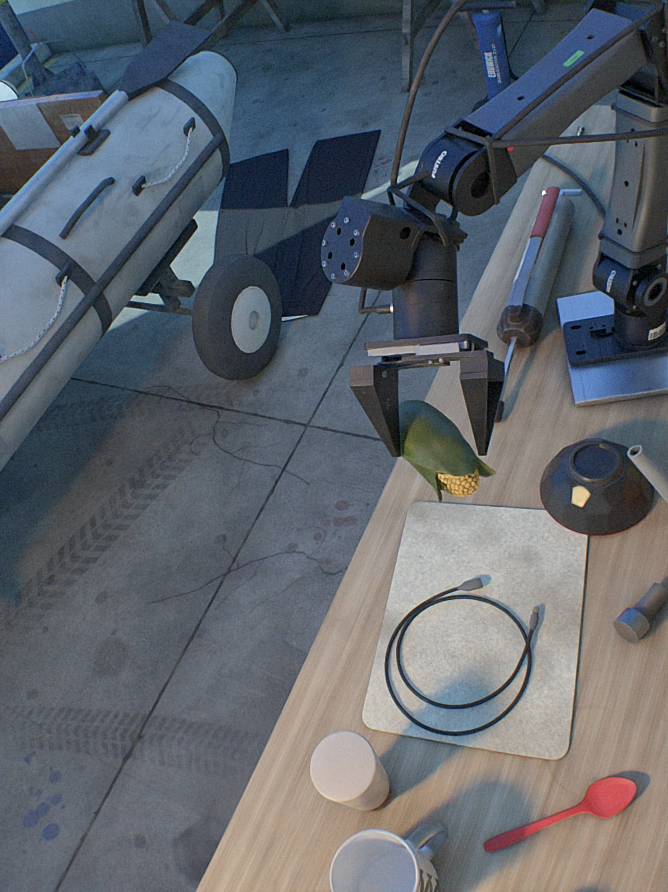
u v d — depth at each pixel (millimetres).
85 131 1928
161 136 2048
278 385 2454
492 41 2781
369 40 3784
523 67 3205
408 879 688
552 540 863
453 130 667
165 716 1858
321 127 3380
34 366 1753
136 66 2096
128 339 2841
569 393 985
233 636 1939
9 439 1758
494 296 1134
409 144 3088
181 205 2111
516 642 803
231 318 2293
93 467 2473
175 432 2461
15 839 1754
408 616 853
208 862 1606
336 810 755
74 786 1807
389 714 796
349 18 4021
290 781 786
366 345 704
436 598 856
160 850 1652
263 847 751
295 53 3939
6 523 2434
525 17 3486
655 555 820
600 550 842
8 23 4378
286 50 3996
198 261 3021
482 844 695
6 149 2609
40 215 1842
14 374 1726
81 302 1852
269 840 754
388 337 2440
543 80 666
